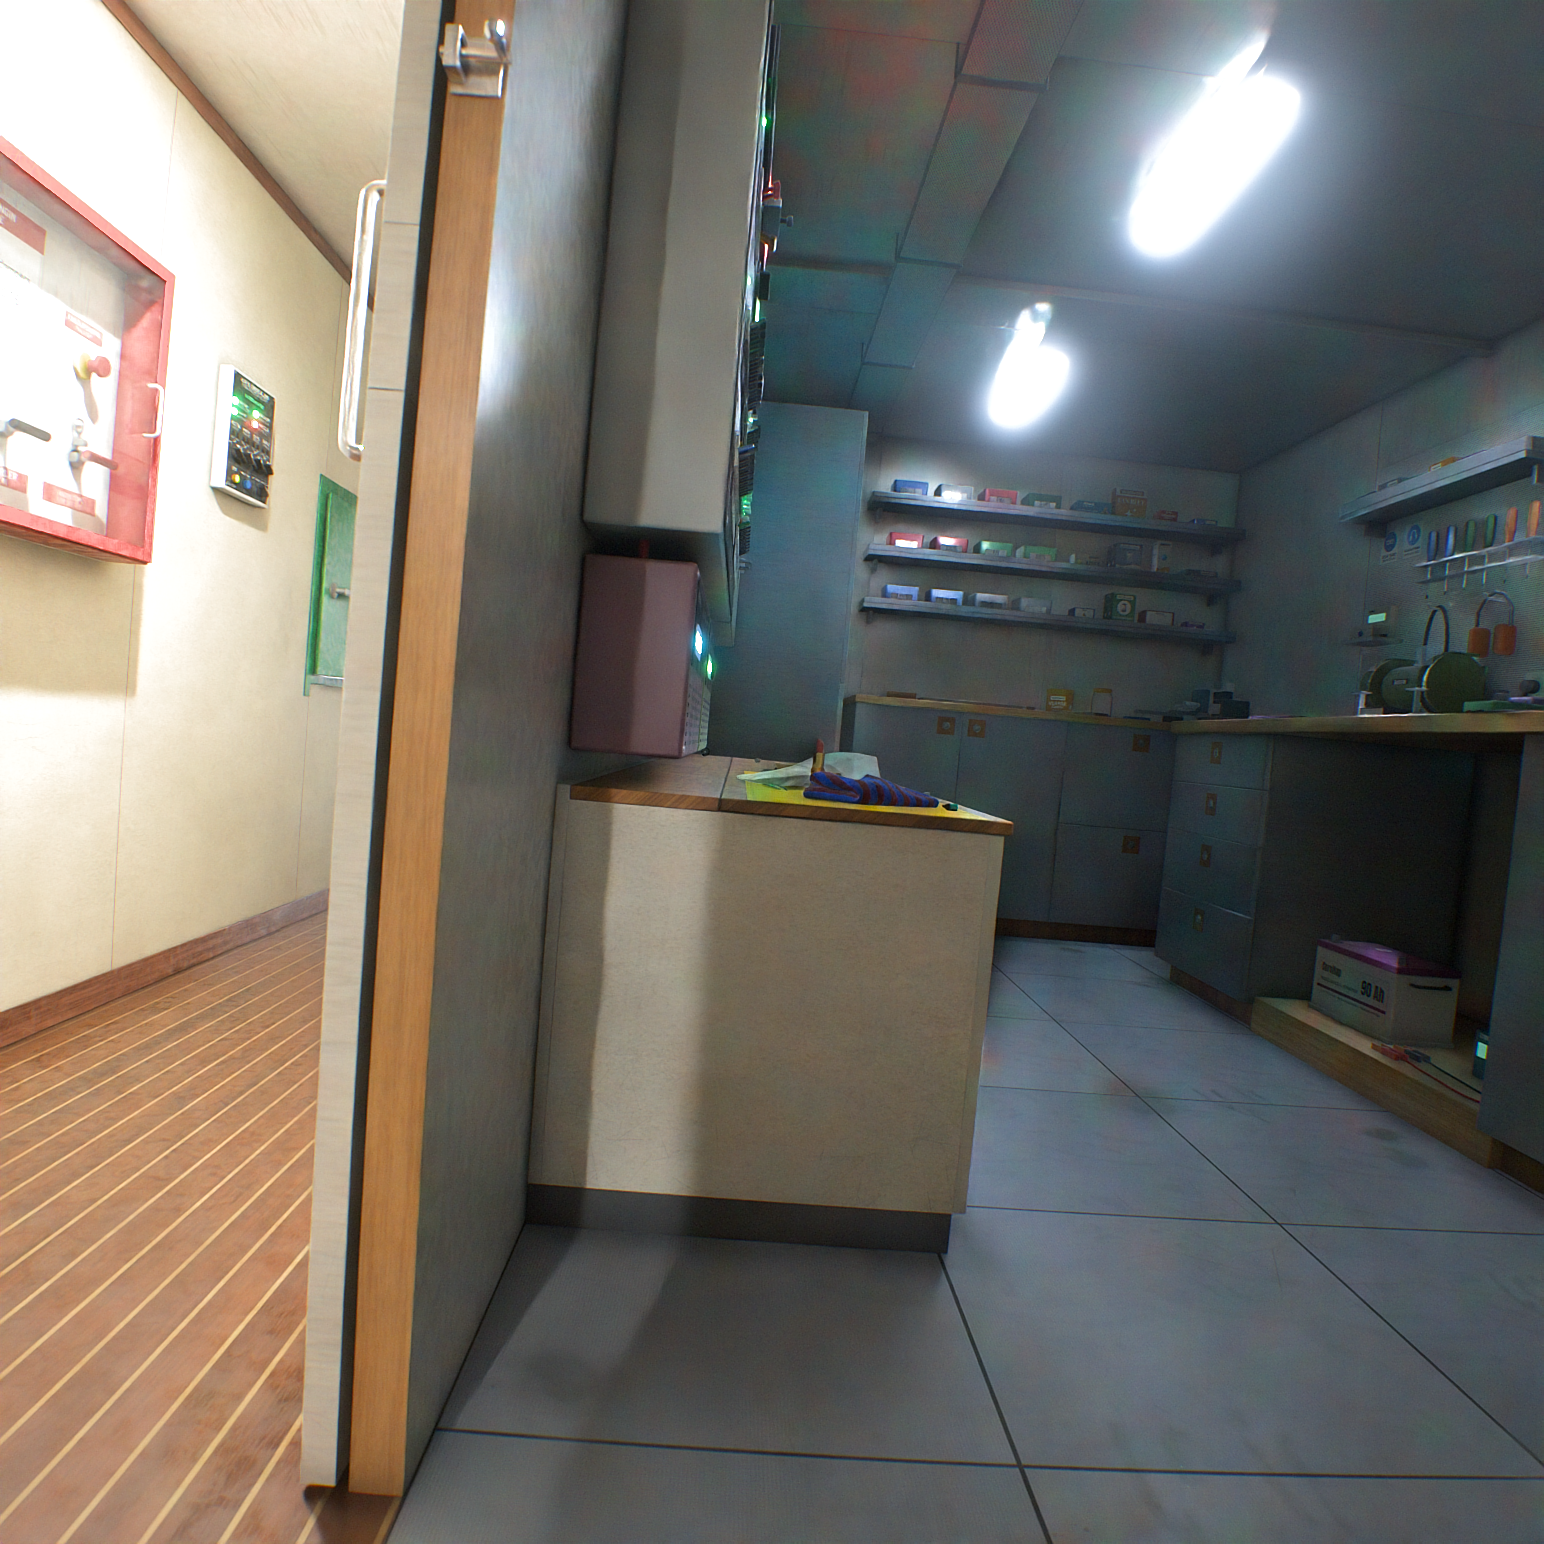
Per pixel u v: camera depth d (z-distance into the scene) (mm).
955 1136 1411
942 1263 1393
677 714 1435
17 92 1656
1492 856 2732
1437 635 3021
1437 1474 1011
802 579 3772
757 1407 1053
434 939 859
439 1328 971
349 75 2104
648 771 1983
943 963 1400
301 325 2821
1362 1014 2501
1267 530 4137
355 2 1871
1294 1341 1253
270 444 2644
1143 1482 979
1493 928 2704
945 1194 1415
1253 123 1936
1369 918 2820
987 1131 1904
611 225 1364
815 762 1663
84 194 1860
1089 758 3929
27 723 1859
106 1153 1477
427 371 839
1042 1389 1122
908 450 4372
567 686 1402
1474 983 2756
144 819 2276
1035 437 4193
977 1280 1353
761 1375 1108
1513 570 2721
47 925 1963
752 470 1561
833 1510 914
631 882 1383
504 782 1068
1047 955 3690
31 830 1895
